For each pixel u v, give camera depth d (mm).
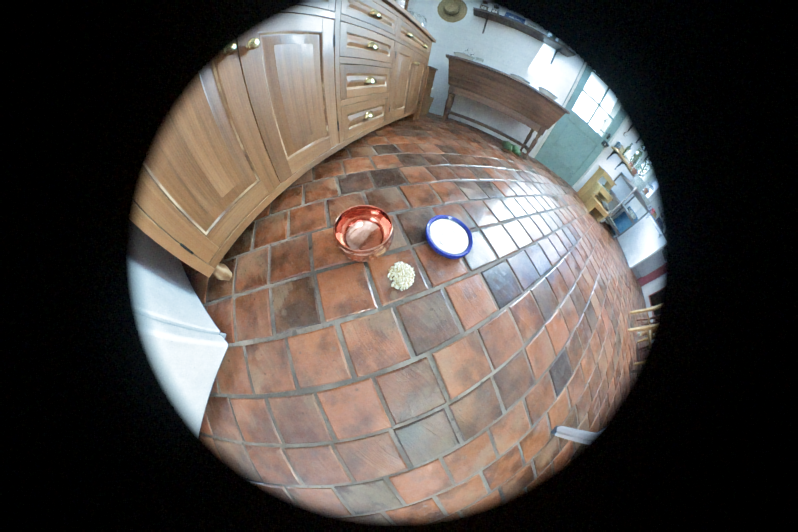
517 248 601
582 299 506
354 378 323
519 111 978
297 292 407
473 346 386
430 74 981
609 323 442
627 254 986
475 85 969
